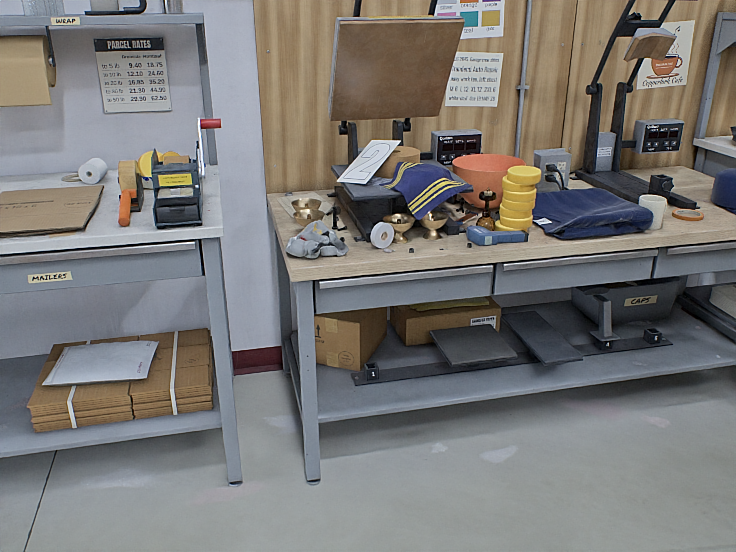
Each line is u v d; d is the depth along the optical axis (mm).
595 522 2000
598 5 2529
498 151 2670
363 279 1888
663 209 2076
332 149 2514
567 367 2442
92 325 2602
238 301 2702
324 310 1930
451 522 2002
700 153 2819
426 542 1930
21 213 1832
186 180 1792
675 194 2360
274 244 2641
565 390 2660
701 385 2689
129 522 2009
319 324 2405
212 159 2406
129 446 2345
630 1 2245
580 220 1988
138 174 1948
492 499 2092
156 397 2146
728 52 2730
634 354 2526
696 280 3198
